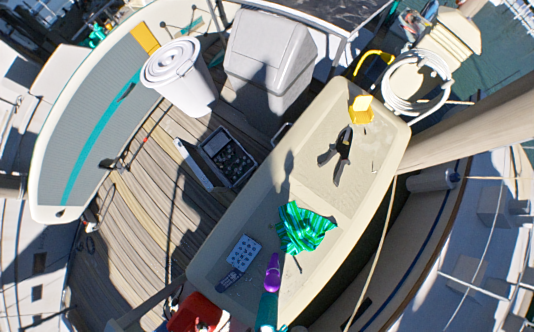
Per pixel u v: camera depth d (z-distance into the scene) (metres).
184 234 1.133
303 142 0.606
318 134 0.611
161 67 0.747
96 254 1.060
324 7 0.629
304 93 0.923
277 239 0.550
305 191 0.577
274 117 0.853
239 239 0.550
